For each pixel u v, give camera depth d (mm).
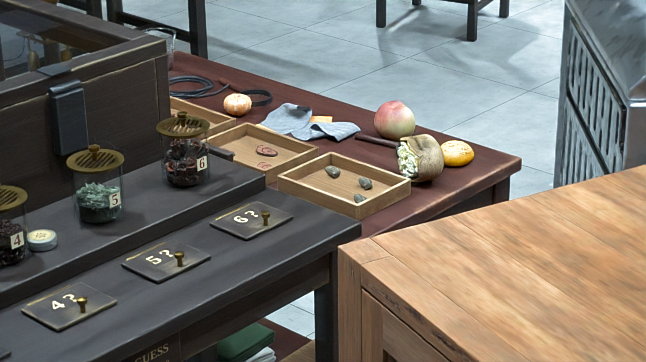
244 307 2129
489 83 5307
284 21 6067
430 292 1958
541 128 4879
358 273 2052
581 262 2035
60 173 2365
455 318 1890
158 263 2121
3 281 2029
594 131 3057
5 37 5919
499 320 1883
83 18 2582
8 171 2279
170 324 1982
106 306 2004
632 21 2893
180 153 2311
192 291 2054
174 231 2240
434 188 2521
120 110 2428
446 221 2168
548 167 4565
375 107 5092
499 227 2146
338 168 2559
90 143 2397
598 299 1932
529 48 5681
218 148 2505
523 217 2177
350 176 2561
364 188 2498
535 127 4889
